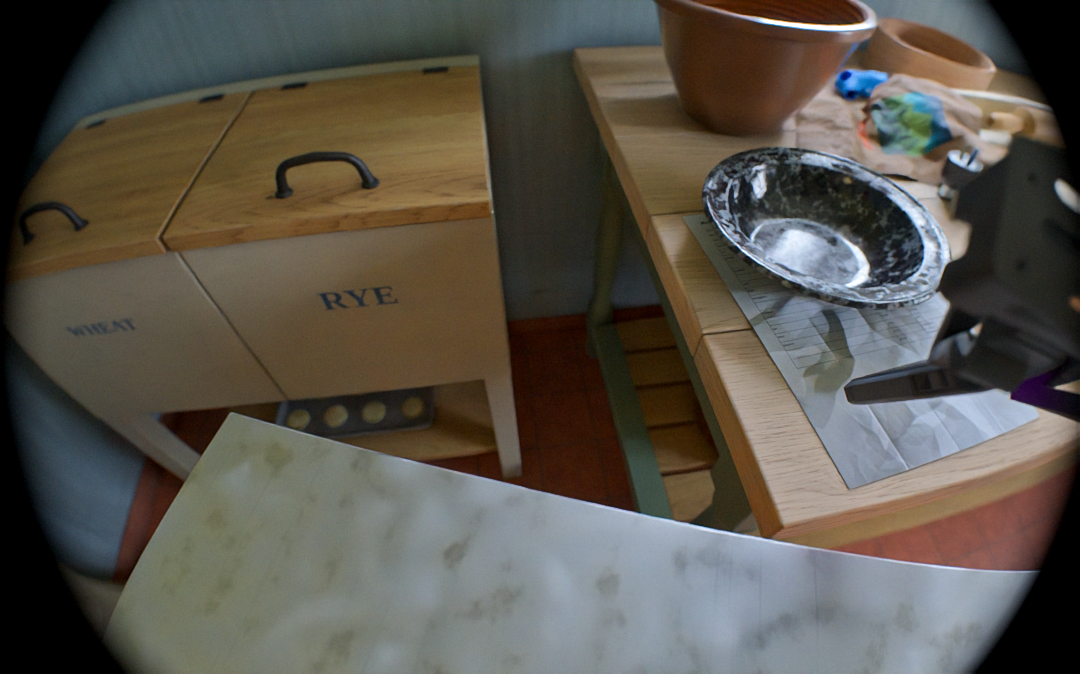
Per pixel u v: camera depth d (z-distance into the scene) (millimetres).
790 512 293
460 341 701
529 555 243
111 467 946
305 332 641
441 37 765
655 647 215
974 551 979
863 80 666
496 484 267
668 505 918
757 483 317
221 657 206
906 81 589
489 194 526
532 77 840
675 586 232
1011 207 97
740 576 234
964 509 886
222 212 500
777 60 467
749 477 328
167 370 660
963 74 640
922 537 1013
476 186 522
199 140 611
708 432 981
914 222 413
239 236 492
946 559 975
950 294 115
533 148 950
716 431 520
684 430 1022
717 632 218
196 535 244
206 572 232
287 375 708
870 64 745
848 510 292
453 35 765
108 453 944
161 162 579
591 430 1210
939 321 394
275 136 607
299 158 486
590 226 1125
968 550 982
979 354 129
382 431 1035
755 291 417
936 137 537
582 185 1033
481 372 770
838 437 325
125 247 475
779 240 459
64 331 566
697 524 599
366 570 237
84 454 870
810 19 580
